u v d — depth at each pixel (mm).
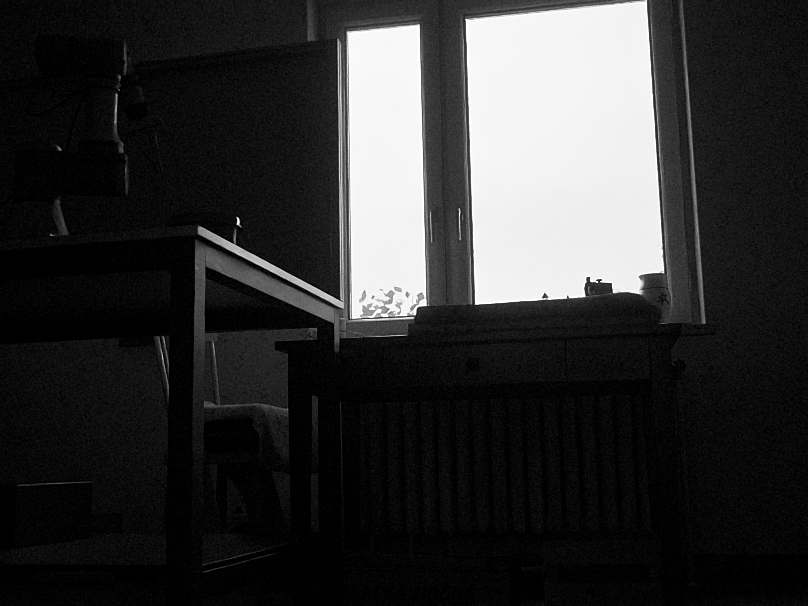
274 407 2968
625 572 2852
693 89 3500
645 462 3213
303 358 2762
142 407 3722
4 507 2211
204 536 2471
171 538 1722
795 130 3409
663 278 3445
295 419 2741
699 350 3359
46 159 1967
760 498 3250
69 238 1847
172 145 2879
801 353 3294
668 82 3673
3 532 2202
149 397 3722
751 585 3139
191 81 2896
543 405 3316
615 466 3355
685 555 3257
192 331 1772
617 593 2515
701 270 3400
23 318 2726
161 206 2857
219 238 1883
